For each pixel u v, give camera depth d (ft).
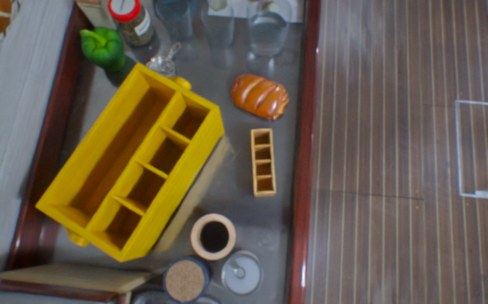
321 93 5.715
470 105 5.644
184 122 2.323
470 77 5.766
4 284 1.476
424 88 5.724
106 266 2.258
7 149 1.985
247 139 2.466
